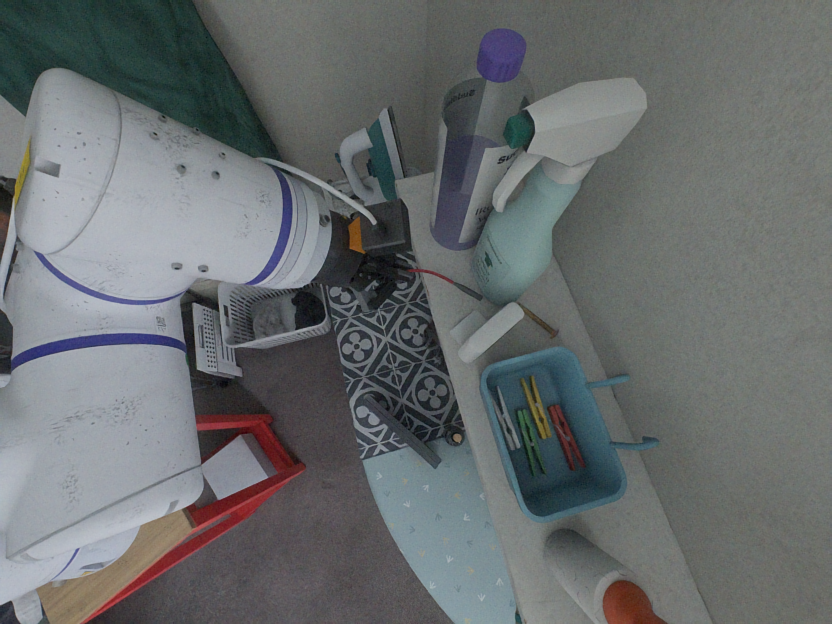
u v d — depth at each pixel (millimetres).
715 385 272
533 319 424
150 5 523
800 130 185
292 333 1413
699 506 319
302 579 1359
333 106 871
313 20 681
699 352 279
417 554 652
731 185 225
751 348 238
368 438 713
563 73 356
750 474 261
